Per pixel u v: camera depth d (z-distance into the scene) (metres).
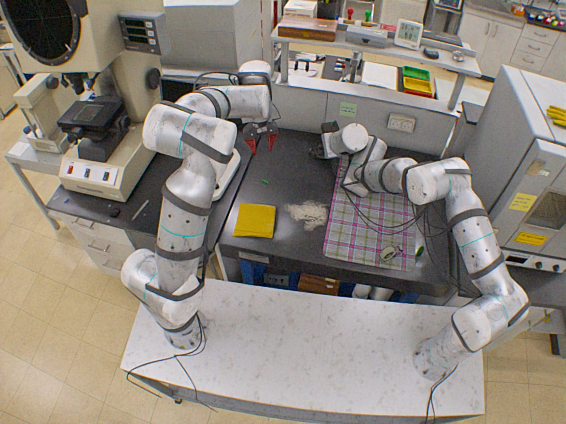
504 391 1.624
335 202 1.448
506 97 1.049
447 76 3.663
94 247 1.601
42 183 2.608
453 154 1.623
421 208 1.437
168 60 1.722
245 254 1.347
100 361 1.747
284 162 1.595
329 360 1.092
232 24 1.499
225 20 1.488
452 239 1.434
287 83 1.560
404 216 1.406
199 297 0.849
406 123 1.522
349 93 1.516
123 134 1.473
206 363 1.079
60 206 1.432
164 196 0.692
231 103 1.000
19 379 1.610
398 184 0.968
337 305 1.214
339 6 3.836
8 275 2.046
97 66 1.016
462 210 0.836
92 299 1.991
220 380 1.045
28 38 0.970
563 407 1.534
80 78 1.165
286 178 1.535
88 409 1.558
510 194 0.970
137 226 1.371
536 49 3.064
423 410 0.970
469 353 0.828
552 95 0.990
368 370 1.067
